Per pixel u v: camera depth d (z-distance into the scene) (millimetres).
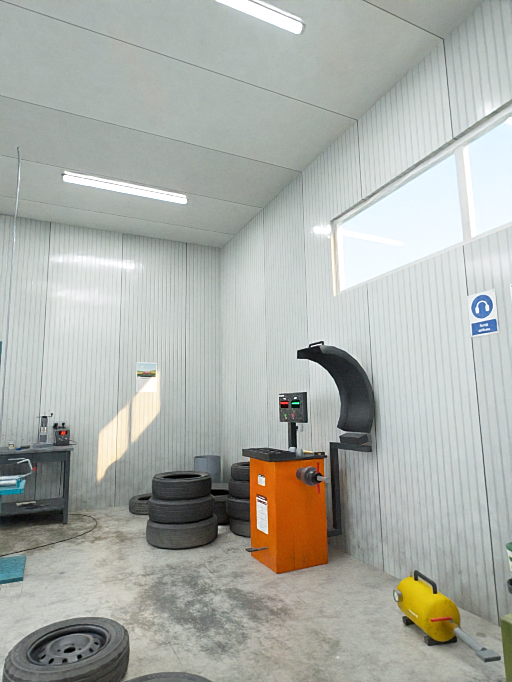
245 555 3920
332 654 2335
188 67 3425
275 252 5480
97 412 6081
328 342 4336
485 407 2747
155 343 6579
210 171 4937
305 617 2749
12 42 3163
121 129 4168
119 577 3460
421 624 2424
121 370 6305
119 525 5013
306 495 3674
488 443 2716
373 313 3750
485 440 2736
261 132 4252
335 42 3214
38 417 5478
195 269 7039
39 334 5906
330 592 3110
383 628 2596
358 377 3732
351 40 3199
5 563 3740
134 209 5841
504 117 2792
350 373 3800
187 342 6800
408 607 2554
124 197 5505
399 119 3580
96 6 2893
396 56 3354
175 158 4667
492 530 2663
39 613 2869
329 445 4234
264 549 3587
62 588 3266
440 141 3180
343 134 4282
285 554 3513
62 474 5780
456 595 2869
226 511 4955
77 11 2927
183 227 6451
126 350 6377
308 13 2973
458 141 3090
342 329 4138
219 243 7104
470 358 2863
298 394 3983
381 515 3539
